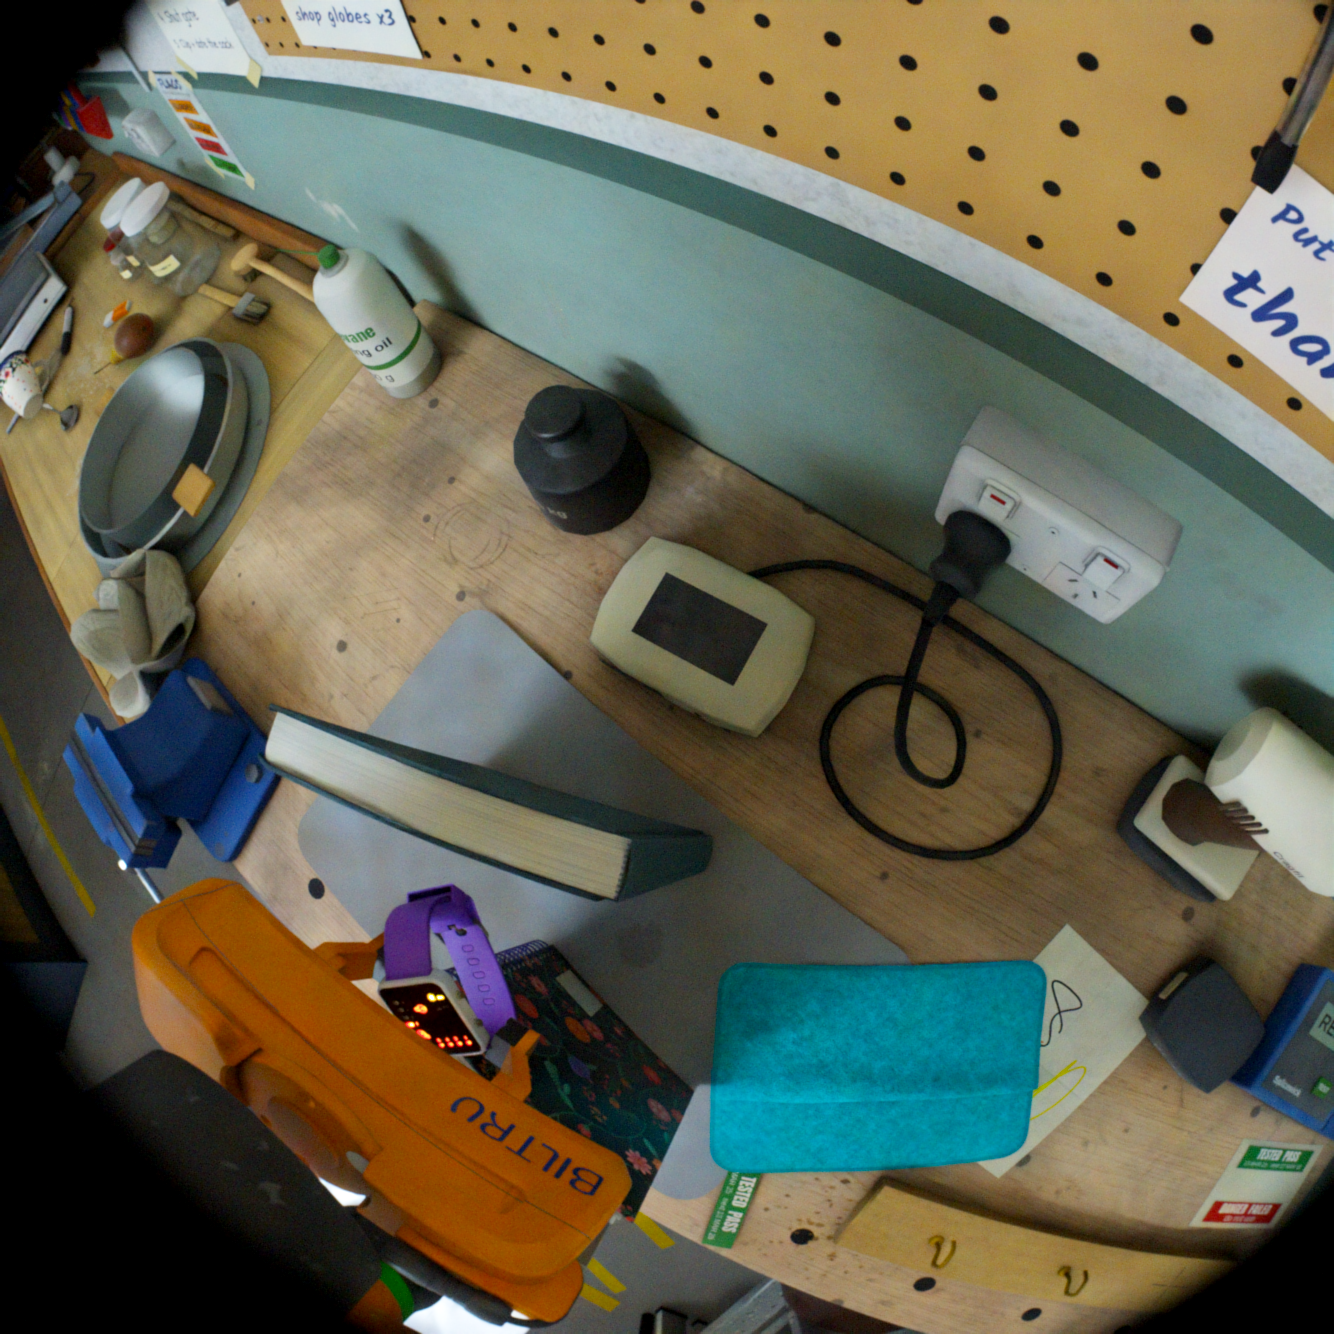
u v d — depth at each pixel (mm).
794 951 491
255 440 715
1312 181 128
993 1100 441
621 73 249
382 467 641
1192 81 131
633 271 438
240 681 586
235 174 689
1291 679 358
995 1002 467
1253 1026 407
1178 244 180
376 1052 204
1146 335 247
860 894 505
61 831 1436
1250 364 197
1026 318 283
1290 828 304
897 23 170
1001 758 527
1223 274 175
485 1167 180
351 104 413
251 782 542
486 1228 154
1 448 800
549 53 255
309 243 719
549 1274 149
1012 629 557
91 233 962
